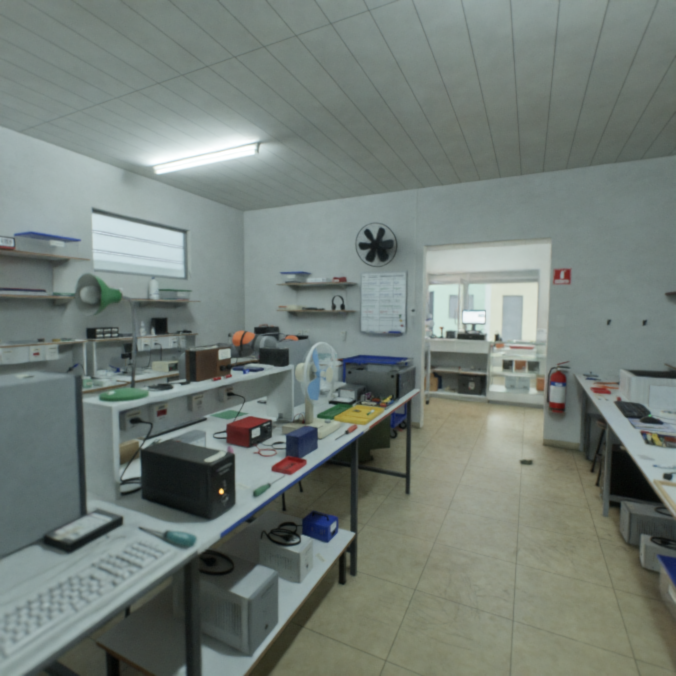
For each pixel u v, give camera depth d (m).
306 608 1.856
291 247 5.338
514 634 1.713
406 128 3.050
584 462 3.674
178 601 1.433
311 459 1.585
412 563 2.191
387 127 3.035
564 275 3.971
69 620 0.738
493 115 2.840
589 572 2.124
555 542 2.398
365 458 3.596
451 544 2.372
